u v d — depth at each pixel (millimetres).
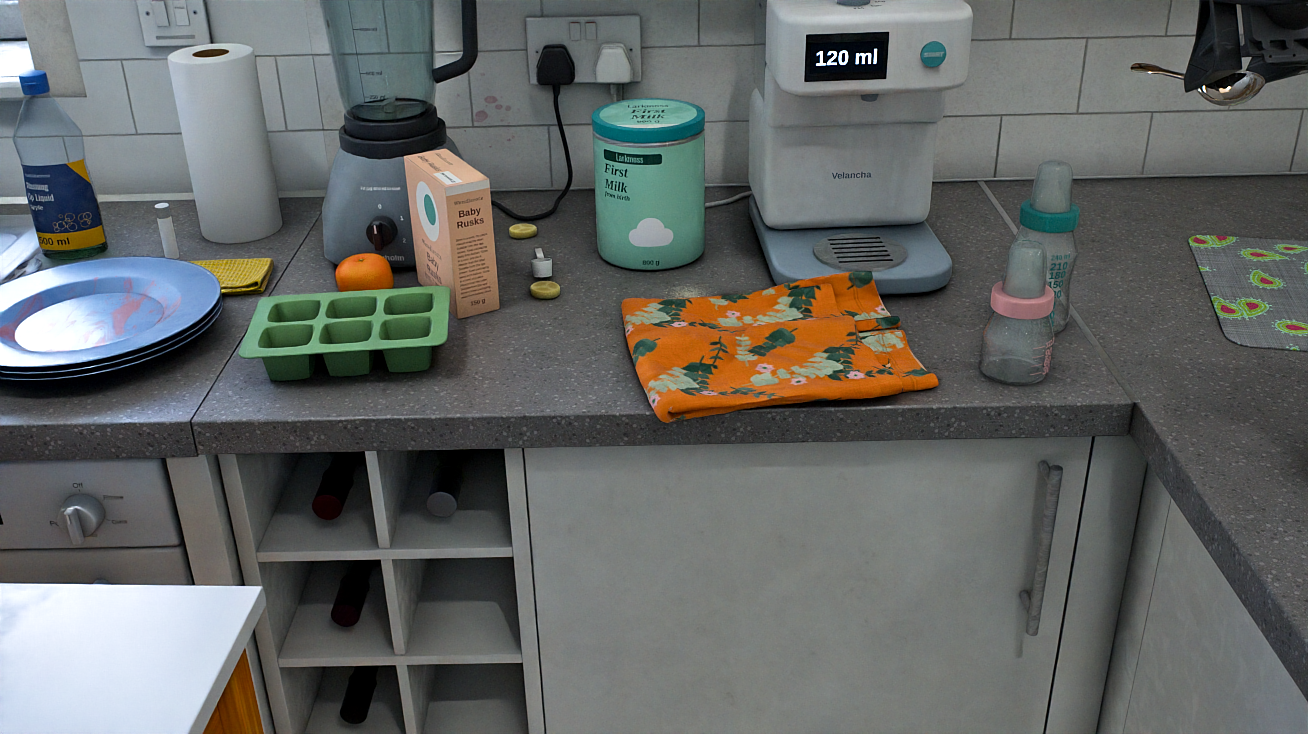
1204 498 1029
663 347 1243
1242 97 1028
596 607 1328
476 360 1273
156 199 1714
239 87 1494
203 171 1527
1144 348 1264
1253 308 1336
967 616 1336
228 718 1028
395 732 1454
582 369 1250
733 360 1226
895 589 1319
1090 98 1661
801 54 1270
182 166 1699
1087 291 1388
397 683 1527
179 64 1469
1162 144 1690
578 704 1390
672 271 1461
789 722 1403
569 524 1279
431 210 1343
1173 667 1195
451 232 1313
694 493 1263
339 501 1298
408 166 1375
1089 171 1707
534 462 1245
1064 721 1407
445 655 1360
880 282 1365
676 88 1653
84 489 1239
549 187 1715
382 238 1433
